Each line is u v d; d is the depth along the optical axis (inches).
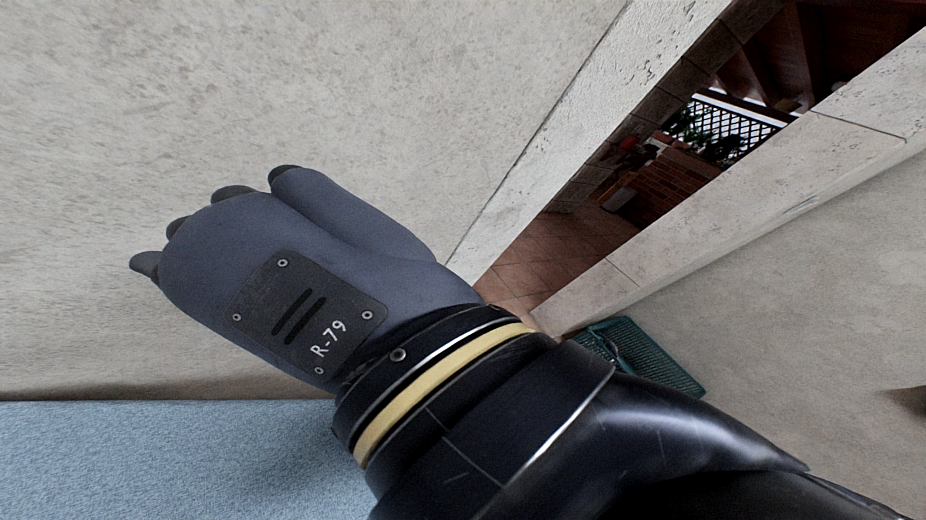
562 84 7.61
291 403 10.07
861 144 27.59
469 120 7.51
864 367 38.68
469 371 2.19
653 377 58.38
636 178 139.48
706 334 52.31
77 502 6.99
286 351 3.12
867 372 38.53
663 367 56.99
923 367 35.16
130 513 7.12
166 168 5.86
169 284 3.57
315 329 2.99
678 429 2.03
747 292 47.21
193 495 7.68
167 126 5.27
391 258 3.33
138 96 4.77
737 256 47.68
